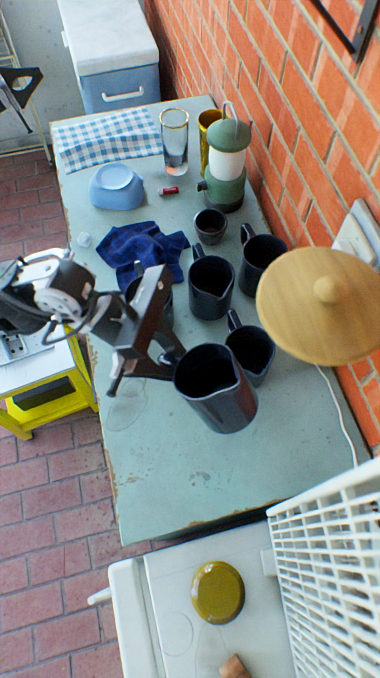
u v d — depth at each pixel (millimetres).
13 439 1639
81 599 1405
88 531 1495
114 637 1359
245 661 646
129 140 1105
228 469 751
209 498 730
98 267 944
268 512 705
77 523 1507
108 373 833
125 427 786
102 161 1087
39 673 1319
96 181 990
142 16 1554
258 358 837
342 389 825
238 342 811
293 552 689
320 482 740
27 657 1338
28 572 1443
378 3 483
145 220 1002
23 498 1547
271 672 640
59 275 488
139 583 700
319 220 751
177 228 991
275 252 875
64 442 1633
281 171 860
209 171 943
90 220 1003
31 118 2205
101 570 1442
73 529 1498
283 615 672
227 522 1461
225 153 864
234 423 576
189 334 869
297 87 716
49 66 2006
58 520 1512
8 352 1257
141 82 1556
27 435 1582
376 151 554
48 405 1543
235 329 752
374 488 401
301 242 847
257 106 905
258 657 649
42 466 1594
